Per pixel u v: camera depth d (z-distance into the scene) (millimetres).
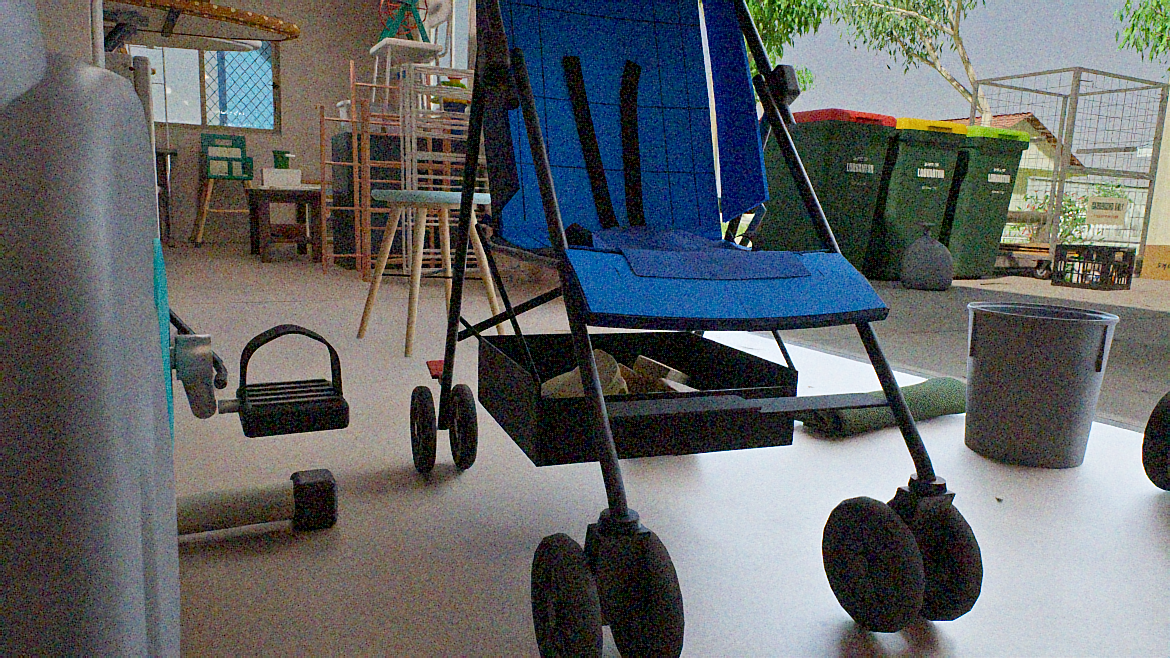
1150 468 1229
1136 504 1204
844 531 840
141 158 405
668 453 938
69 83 246
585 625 627
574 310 749
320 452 1307
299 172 5225
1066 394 1330
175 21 1620
